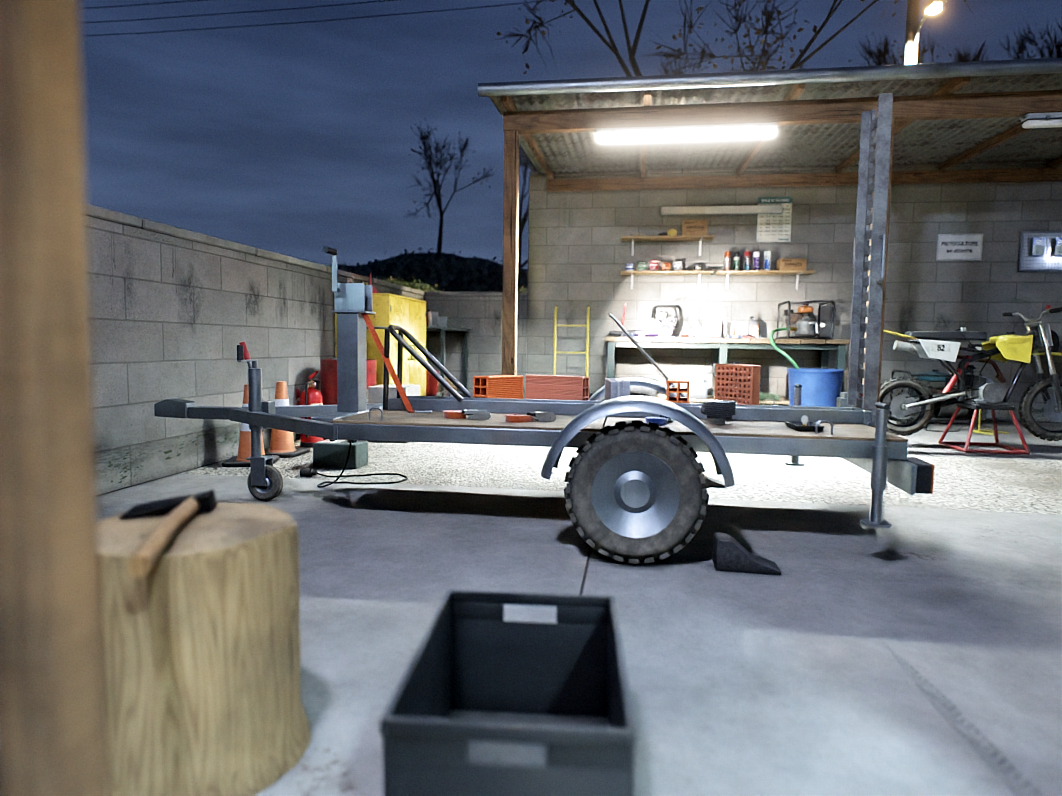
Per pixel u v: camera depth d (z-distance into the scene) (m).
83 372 0.503
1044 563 2.251
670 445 2.109
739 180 6.951
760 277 7.046
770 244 7.007
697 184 7.018
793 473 3.813
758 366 2.952
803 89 4.353
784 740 1.215
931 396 4.854
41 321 0.466
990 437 5.510
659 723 1.264
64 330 0.485
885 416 2.143
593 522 2.166
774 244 7.001
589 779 0.832
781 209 6.892
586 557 2.250
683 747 1.190
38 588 0.476
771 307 7.051
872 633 1.678
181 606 0.974
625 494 2.172
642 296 7.246
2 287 0.463
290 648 1.129
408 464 3.930
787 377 6.823
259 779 1.059
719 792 1.071
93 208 2.949
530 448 4.598
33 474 0.470
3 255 0.461
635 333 7.055
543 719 1.264
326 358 5.249
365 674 1.436
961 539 2.523
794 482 3.557
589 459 2.149
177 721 0.981
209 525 1.127
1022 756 1.177
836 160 6.618
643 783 1.090
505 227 4.915
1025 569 2.186
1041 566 2.219
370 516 2.740
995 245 6.682
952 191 6.706
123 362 3.161
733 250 7.068
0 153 0.455
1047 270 6.612
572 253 7.328
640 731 1.237
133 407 3.231
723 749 1.185
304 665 1.472
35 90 0.457
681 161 6.711
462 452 4.390
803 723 1.271
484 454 4.323
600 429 2.187
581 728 0.825
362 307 2.934
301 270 4.822
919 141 5.912
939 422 6.412
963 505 3.082
